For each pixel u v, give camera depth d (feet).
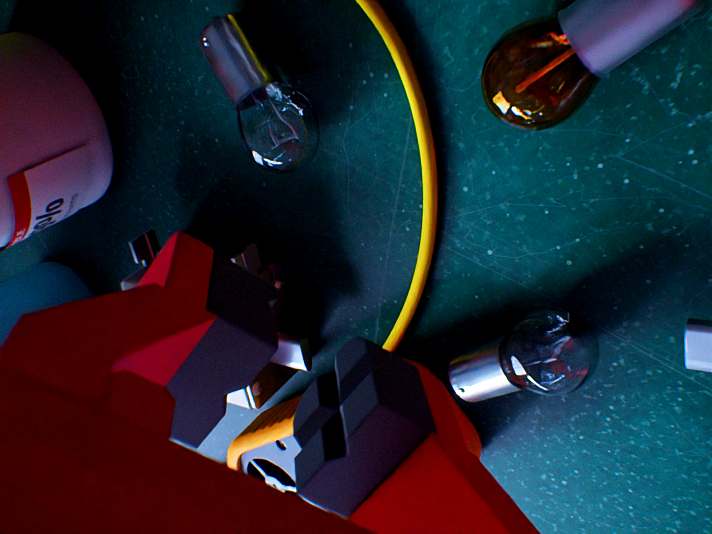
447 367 0.720
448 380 0.728
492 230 0.612
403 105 0.599
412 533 0.279
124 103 0.792
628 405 0.623
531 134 0.550
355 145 0.647
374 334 0.755
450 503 0.271
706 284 0.533
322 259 0.742
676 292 0.549
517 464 0.733
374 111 0.618
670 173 0.507
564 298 0.606
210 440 1.059
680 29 0.460
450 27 0.543
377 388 0.283
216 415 0.269
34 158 0.737
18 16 0.819
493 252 0.622
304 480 0.293
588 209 0.555
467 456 0.285
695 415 0.592
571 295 0.601
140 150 0.817
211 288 0.259
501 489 0.279
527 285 0.620
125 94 0.784
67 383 0.168
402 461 0.290
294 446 0.809
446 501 0.272
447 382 0.731
